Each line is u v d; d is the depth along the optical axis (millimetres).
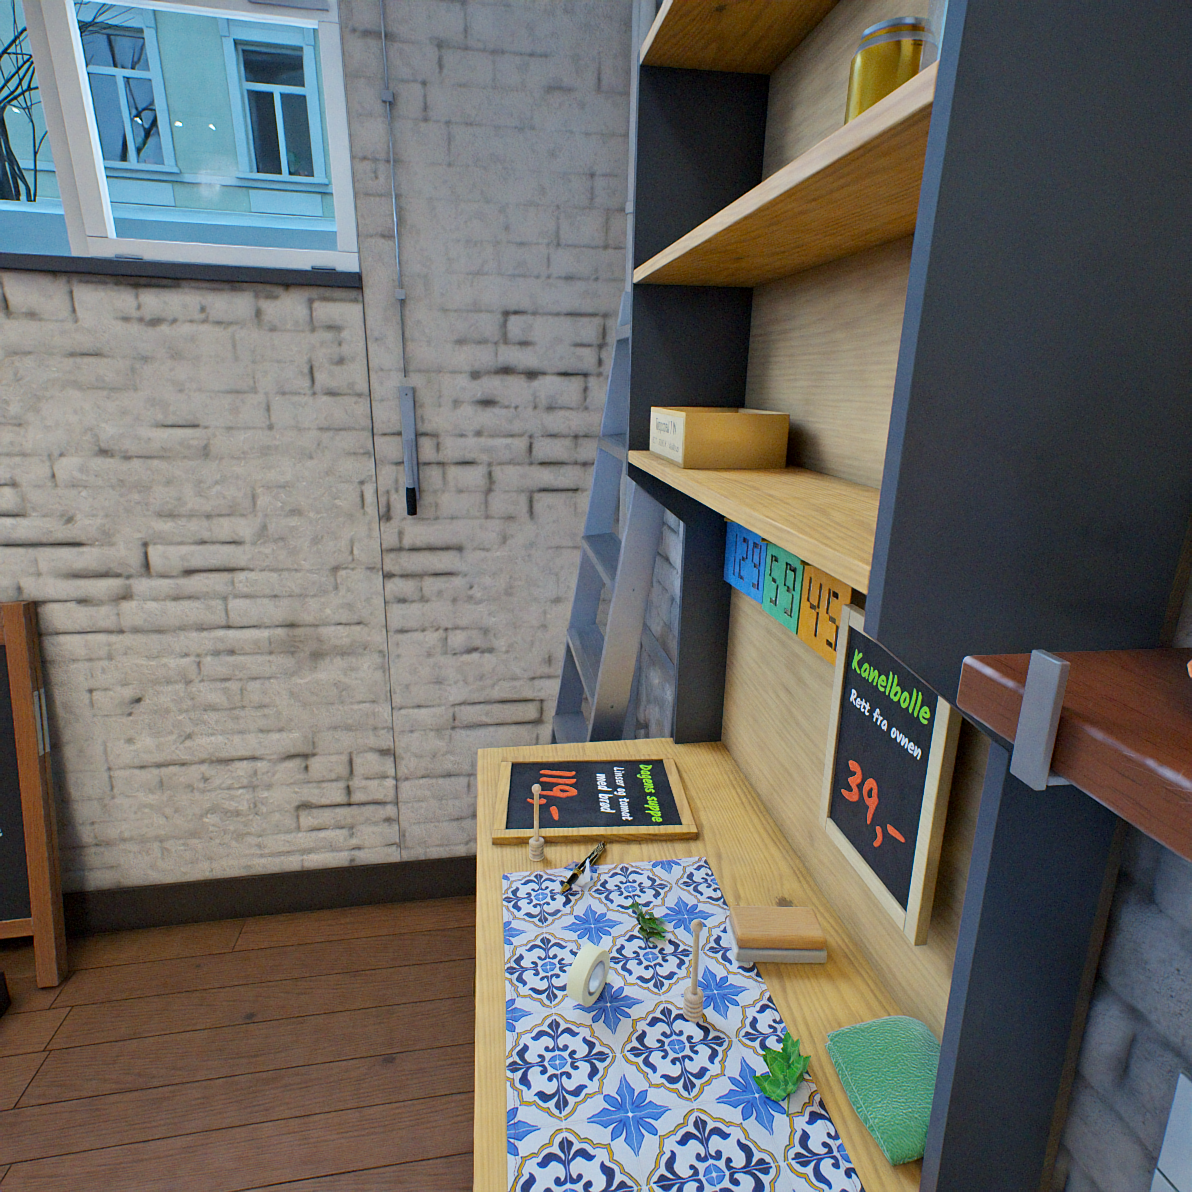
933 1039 722
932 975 727
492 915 907
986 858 509
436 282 1814
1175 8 373
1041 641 464
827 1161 636
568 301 1872
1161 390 428
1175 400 431
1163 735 288
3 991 1875
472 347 1871
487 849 1031
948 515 430
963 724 665
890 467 426
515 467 1968
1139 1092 531
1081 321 410
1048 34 367
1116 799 283
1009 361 410
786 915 866
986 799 507
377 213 1753
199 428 1828
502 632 2088
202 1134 1588
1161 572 463
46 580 1870
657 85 1042
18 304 1702
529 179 1786
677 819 1093
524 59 1719
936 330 398
